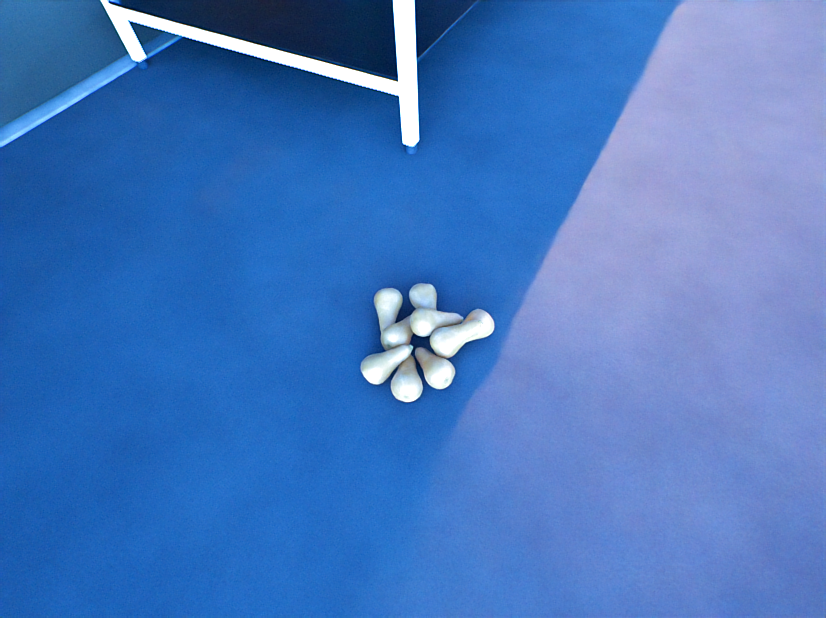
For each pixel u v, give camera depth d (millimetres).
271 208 1402
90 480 970
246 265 1281
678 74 1716
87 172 1534
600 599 819
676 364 1065
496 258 1260
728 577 830
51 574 876
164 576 866
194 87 1795
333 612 824
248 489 948
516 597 826
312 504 928
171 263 1297
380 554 873
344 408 1039
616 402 1021
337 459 976
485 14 2030
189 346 1144
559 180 1422
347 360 1105
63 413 1057
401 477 951
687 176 1411
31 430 1037
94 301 1233
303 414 1034
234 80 1811
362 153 1529
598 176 1425
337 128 1611
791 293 1161
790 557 843
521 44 1878
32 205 1453
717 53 1784
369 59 1386
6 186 1509
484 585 838
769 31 1854
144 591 853
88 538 908
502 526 892
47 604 849
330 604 831
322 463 973
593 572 842
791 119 1543
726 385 1032
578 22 1960
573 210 1349
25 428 1041
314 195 1426
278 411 1041
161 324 1183
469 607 820
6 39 1591
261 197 1431
